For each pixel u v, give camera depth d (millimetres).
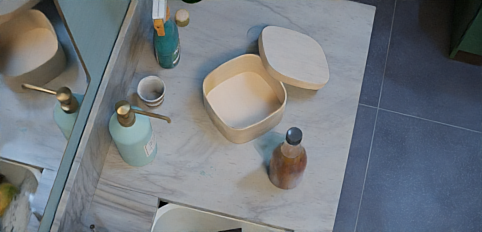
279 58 1380
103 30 1238
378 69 2406
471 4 2202
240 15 1520
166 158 1393
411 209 2211
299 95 1446
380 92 2372
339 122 1422
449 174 2256
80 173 1238
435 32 2465
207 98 1354
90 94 1253
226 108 1431
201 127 1419
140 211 1351
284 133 1413
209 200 1360
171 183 1373
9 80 832
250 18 1517
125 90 1423
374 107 2350
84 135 1241
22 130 912
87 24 1142
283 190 1367
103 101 1282
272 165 1282
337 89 1451
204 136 1411
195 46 1491
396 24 2477
